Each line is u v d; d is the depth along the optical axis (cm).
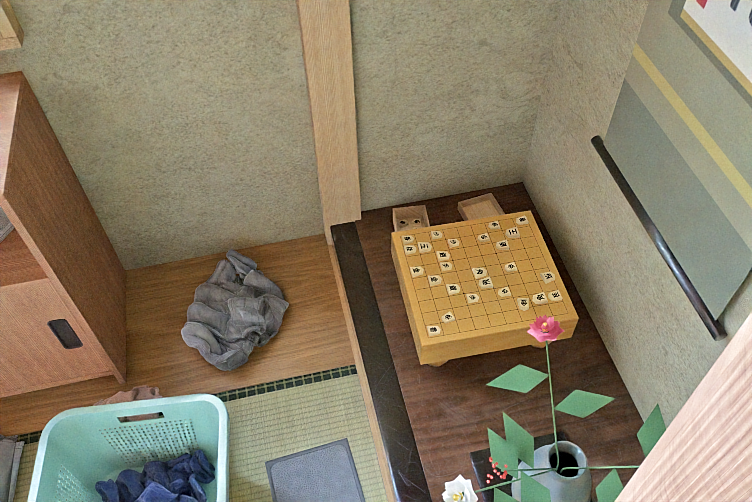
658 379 144.6
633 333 151.7
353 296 177.6
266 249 199.8
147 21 139.6
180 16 140.3
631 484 29.9
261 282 184.5
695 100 112.4
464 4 150.9
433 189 196.0
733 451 19.4
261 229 195.7
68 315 148.4
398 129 175.1
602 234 157.5
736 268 110.2
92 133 157.5
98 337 157.9
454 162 189.2
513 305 156.0
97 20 137.0
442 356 155.3
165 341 181.0
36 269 139.0
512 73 169.3
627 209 143.9
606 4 136.7
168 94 154.1
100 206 175.3
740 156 104.2
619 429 153.8
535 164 189.7
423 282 160.5
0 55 138.1
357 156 175.1
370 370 164.1
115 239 185.6
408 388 161.2
